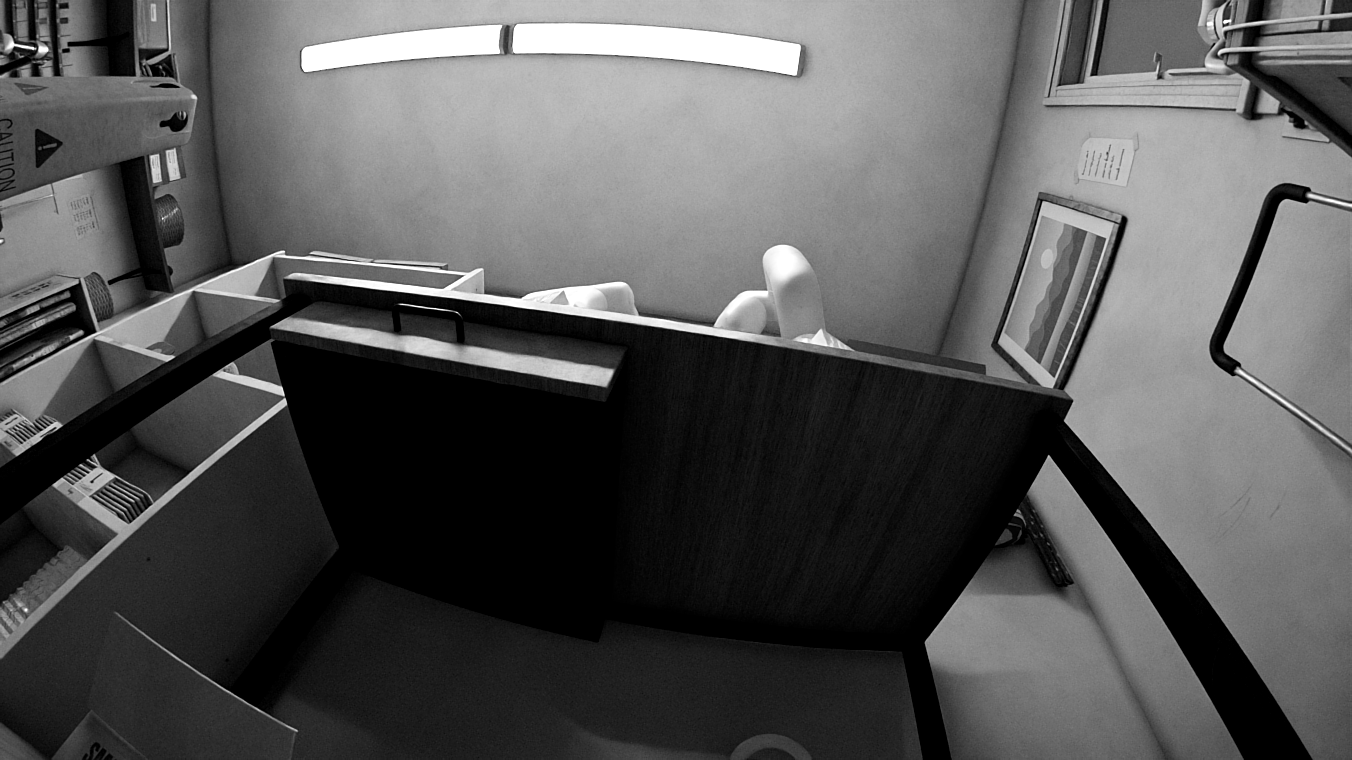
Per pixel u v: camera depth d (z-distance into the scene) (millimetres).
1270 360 557
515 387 534
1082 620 901
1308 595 394
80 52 1089
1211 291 715
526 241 2205
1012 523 1058
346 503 674
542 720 684
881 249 2025
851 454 647
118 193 1541
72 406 723
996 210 1744
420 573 726
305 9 1715
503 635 819
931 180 1854
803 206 1990
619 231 2138
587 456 556
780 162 1918
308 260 1397
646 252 2169
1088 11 1108
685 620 835
